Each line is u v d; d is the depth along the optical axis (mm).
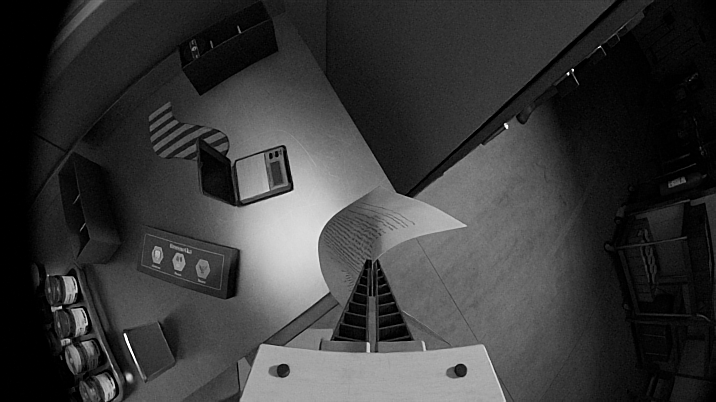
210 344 306
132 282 280
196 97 373
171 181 336
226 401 904
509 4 205
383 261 1258
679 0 2247
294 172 397
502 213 1492
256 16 380
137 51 268
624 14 118
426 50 354
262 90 409
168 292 301
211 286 302
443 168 496
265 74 416
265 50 407
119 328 252
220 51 334
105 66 225
